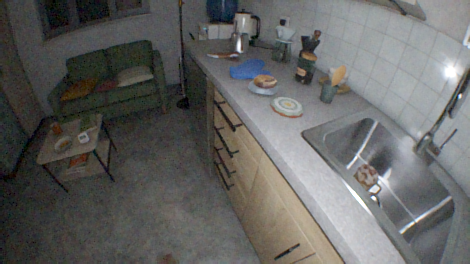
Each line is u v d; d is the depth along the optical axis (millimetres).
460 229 156
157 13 1812
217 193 1259
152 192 1219
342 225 248
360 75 629
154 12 1788
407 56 404
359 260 194
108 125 1775
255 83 570
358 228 239
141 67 1689
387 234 215
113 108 1605
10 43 955
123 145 1561
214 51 952
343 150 584
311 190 309
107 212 1036
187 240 974
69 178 1040
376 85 568
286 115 489
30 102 1455
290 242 473
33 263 552
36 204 908
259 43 1183
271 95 581
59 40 1404
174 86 2507
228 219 1106
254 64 783
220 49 990
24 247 601
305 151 389
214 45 1063
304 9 793
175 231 1012
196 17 2042
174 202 1176
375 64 545
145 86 1622
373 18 477
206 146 1131
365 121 534
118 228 963
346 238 229
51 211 914
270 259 650
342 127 468
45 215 870
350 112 538
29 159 1238
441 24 239
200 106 1030
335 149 535
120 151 1500
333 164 354
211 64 781
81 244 806
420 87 387
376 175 430
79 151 930
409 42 378
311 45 675
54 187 1082
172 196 1212
